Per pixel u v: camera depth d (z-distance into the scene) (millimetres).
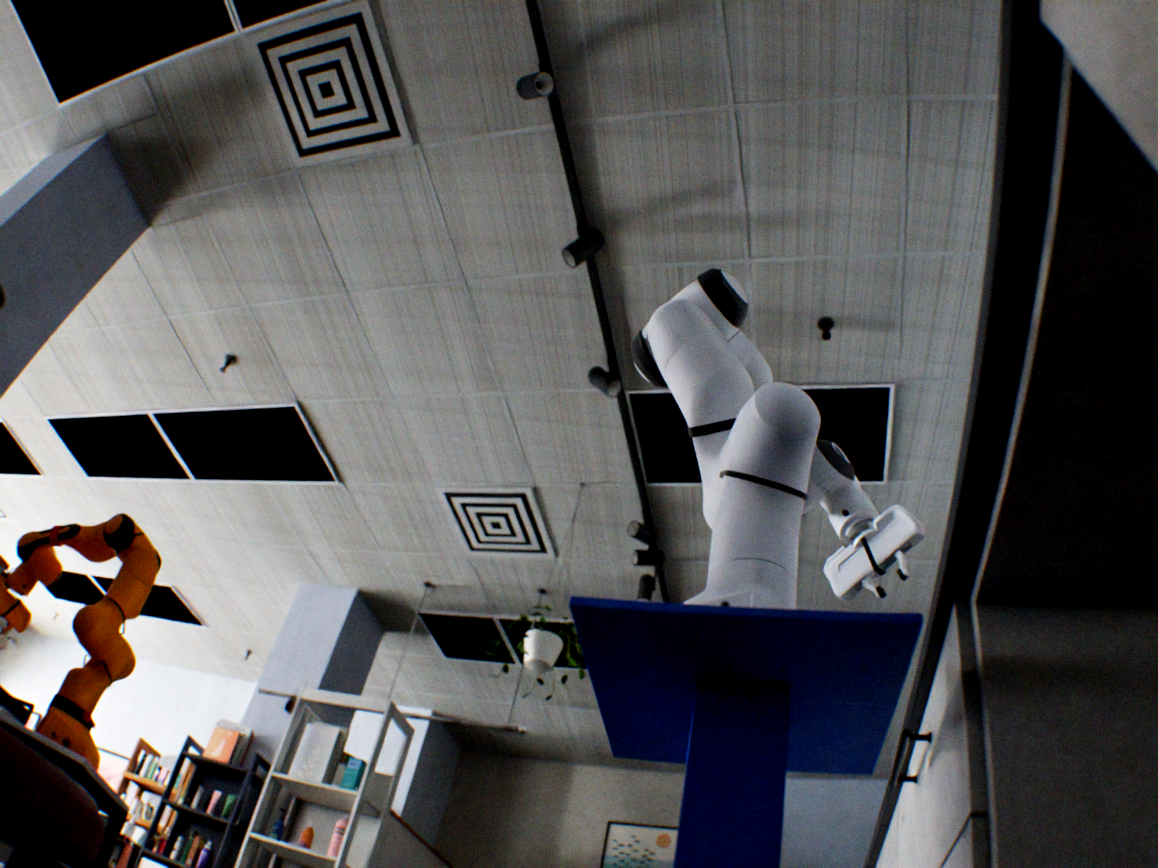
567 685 5543
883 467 3553
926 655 861
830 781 5991
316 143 2898
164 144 2995
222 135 2934
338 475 4342
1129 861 529
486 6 2447
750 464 972
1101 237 465
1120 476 602
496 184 2926
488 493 4192
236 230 3267
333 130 2855
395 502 4411
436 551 4668
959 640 746
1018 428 590
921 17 2209
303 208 3135
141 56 2696
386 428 3992
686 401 1115
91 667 1752
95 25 2607
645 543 3970
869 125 2503
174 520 5095
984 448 635
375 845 3790
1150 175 426
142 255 3455
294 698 4209
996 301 538
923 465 3511
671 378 1145
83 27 2616
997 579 720
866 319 3041
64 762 1417
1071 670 669
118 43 2660
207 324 3705
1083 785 589
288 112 2822
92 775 1485
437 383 3705
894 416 3347
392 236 3167
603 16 2416
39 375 4291
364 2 2477
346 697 4139
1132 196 439
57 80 2802
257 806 3721
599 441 3779
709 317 1246
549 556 4478
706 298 1244
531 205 2965
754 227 2864
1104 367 533
